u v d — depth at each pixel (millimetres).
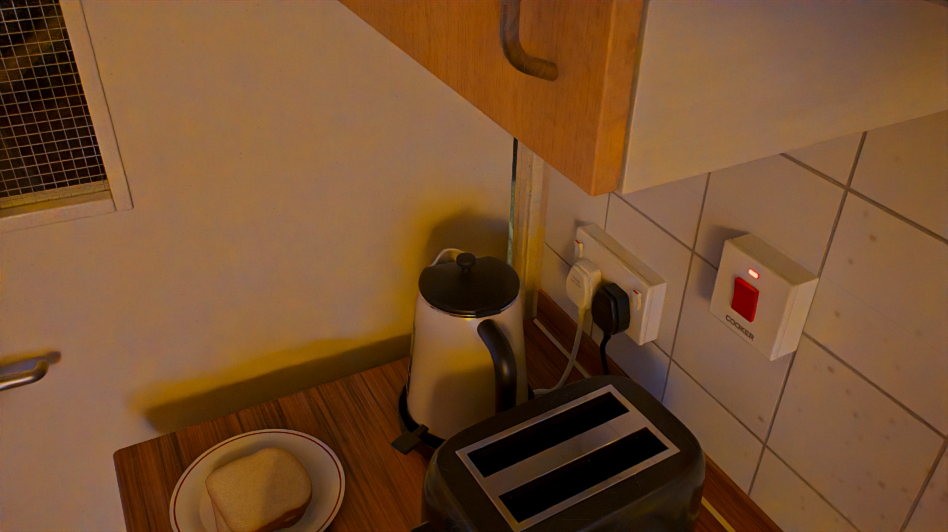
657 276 900
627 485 700
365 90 997
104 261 969
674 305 890
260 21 899
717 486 893
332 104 988
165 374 1092
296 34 924
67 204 914
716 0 384
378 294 1177
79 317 994
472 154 1117
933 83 504
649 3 366
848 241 655
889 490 682
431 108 1051
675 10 375
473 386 911
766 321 717
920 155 579
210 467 935
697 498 745
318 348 1182
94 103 865
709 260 817
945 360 602
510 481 701
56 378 1025
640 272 906
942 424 619
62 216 914
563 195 1047
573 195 1025
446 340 887
